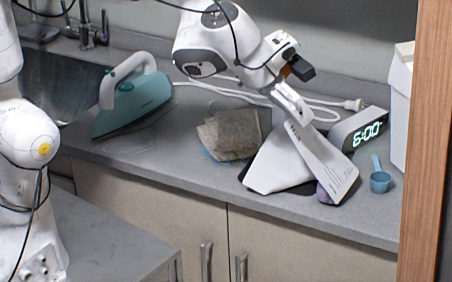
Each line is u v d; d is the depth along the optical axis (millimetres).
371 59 2135
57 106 2610
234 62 1588
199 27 1571
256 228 1900
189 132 2091
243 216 1903
